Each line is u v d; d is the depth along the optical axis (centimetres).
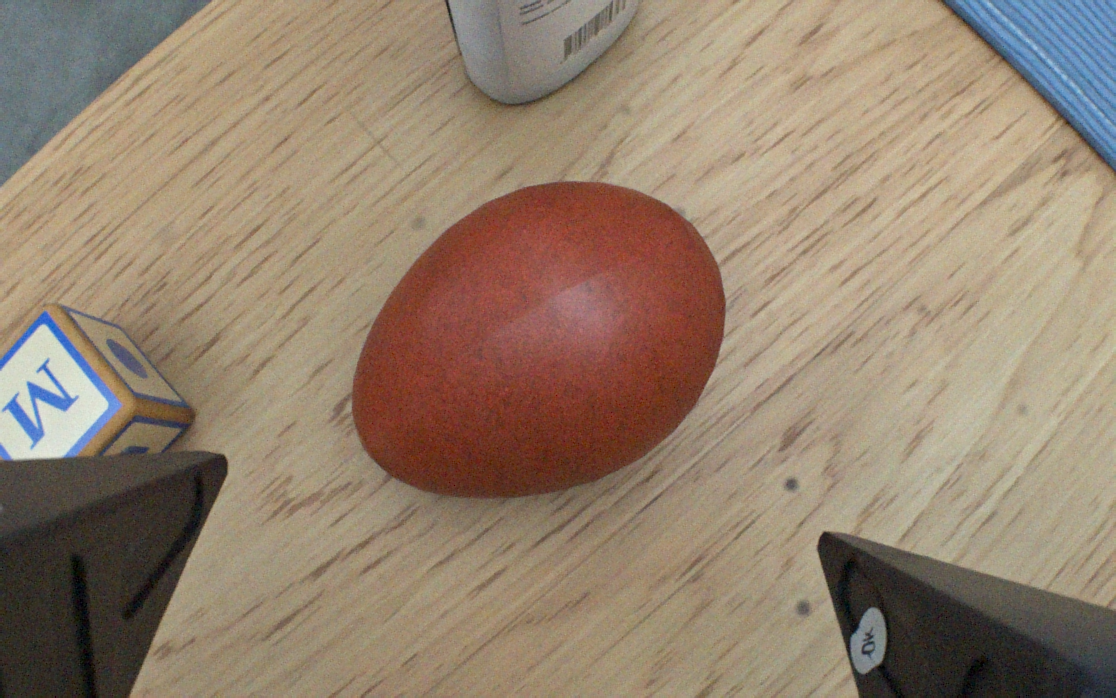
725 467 20.8
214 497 10.7
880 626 9.8
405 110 21.7
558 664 20.2
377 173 21.5
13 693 5.7
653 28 22.0
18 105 111.1
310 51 21.9
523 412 15.4
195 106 21.7
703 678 20.2
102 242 21.3
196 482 10.1
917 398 21.0
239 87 21.7
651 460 20.8
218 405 20.8
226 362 20.9
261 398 20.9
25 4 113.0
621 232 15.7
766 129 21.7
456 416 15.7
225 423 20.8
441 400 15.6
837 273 21.3
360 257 21.3
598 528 20.6
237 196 21.4
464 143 21.6
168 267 21.2
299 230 21.3
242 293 21.1
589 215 15.8
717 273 17.0
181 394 20.8
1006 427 20.9
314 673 20.1
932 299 21.3
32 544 5.9
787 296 21.2
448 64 21.8
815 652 20.3
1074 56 21.6
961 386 21.0
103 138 21.6
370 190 21.4
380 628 20.3
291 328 21.0
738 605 20.4
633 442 16.4
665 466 20.8
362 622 20.3
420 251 21.3
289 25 21.9
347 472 20.7
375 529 20.5
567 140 21.6
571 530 20.6
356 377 17.2
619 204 16.1
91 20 112.6
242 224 21.3
